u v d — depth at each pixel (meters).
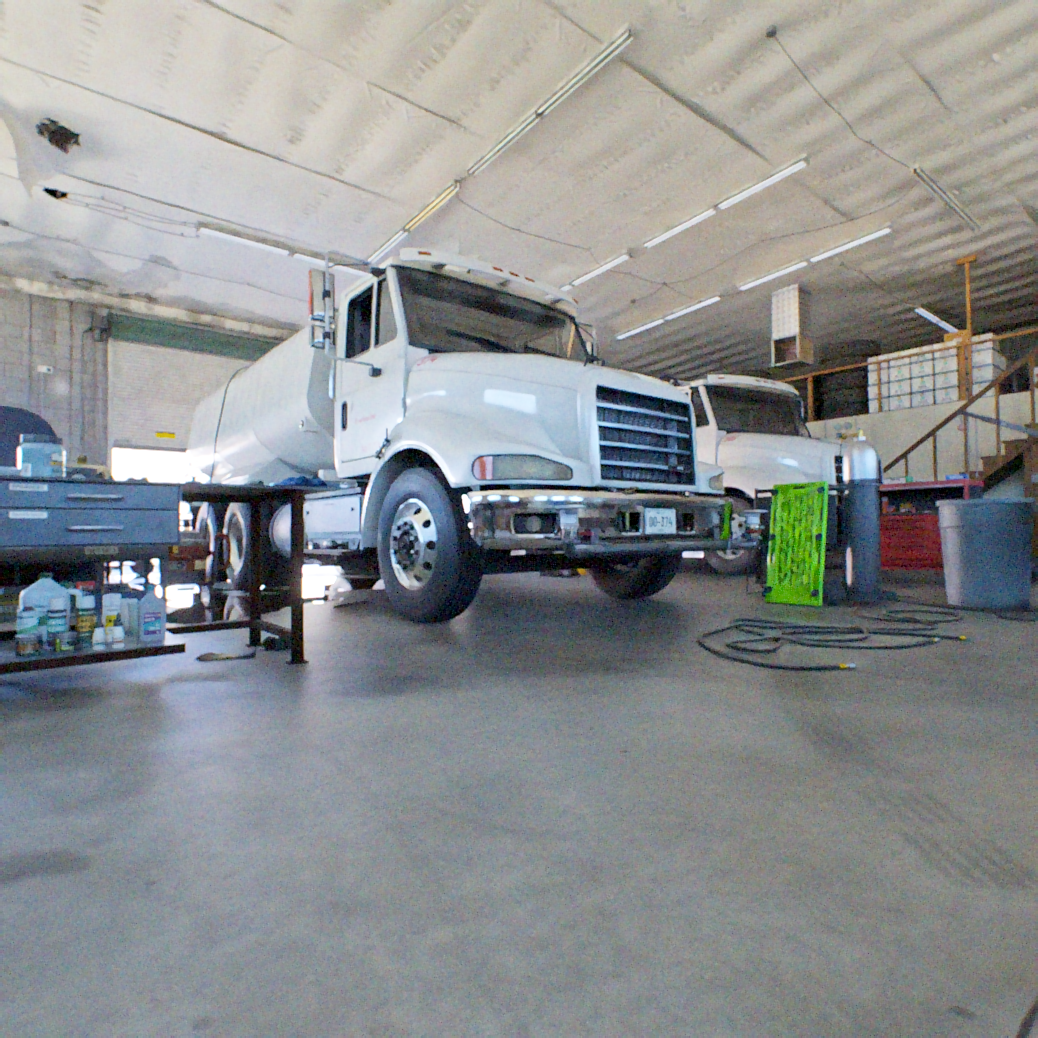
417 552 4.052
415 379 4.466
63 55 5.471
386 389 4.723
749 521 4.534
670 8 5.298
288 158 6.969
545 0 5.167
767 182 7.883
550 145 6.954
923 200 8.453
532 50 5.664
